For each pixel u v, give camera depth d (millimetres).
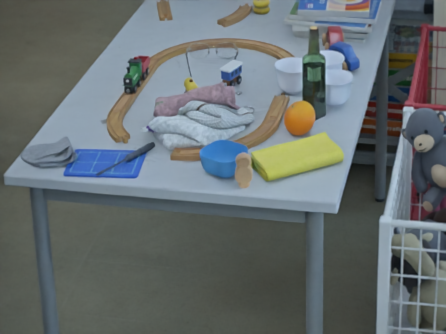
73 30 5926
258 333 3606
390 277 2662
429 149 2880
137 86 3189
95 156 2853
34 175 2786
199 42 3453
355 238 4074
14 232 4187
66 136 2917
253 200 2667
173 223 4207
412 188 3433
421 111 2883
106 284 3874
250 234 4123
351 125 2963
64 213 4296
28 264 3996
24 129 4932
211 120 2867
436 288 2630
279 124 2978
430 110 2885
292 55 3343
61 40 5812
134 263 3982
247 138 2889
